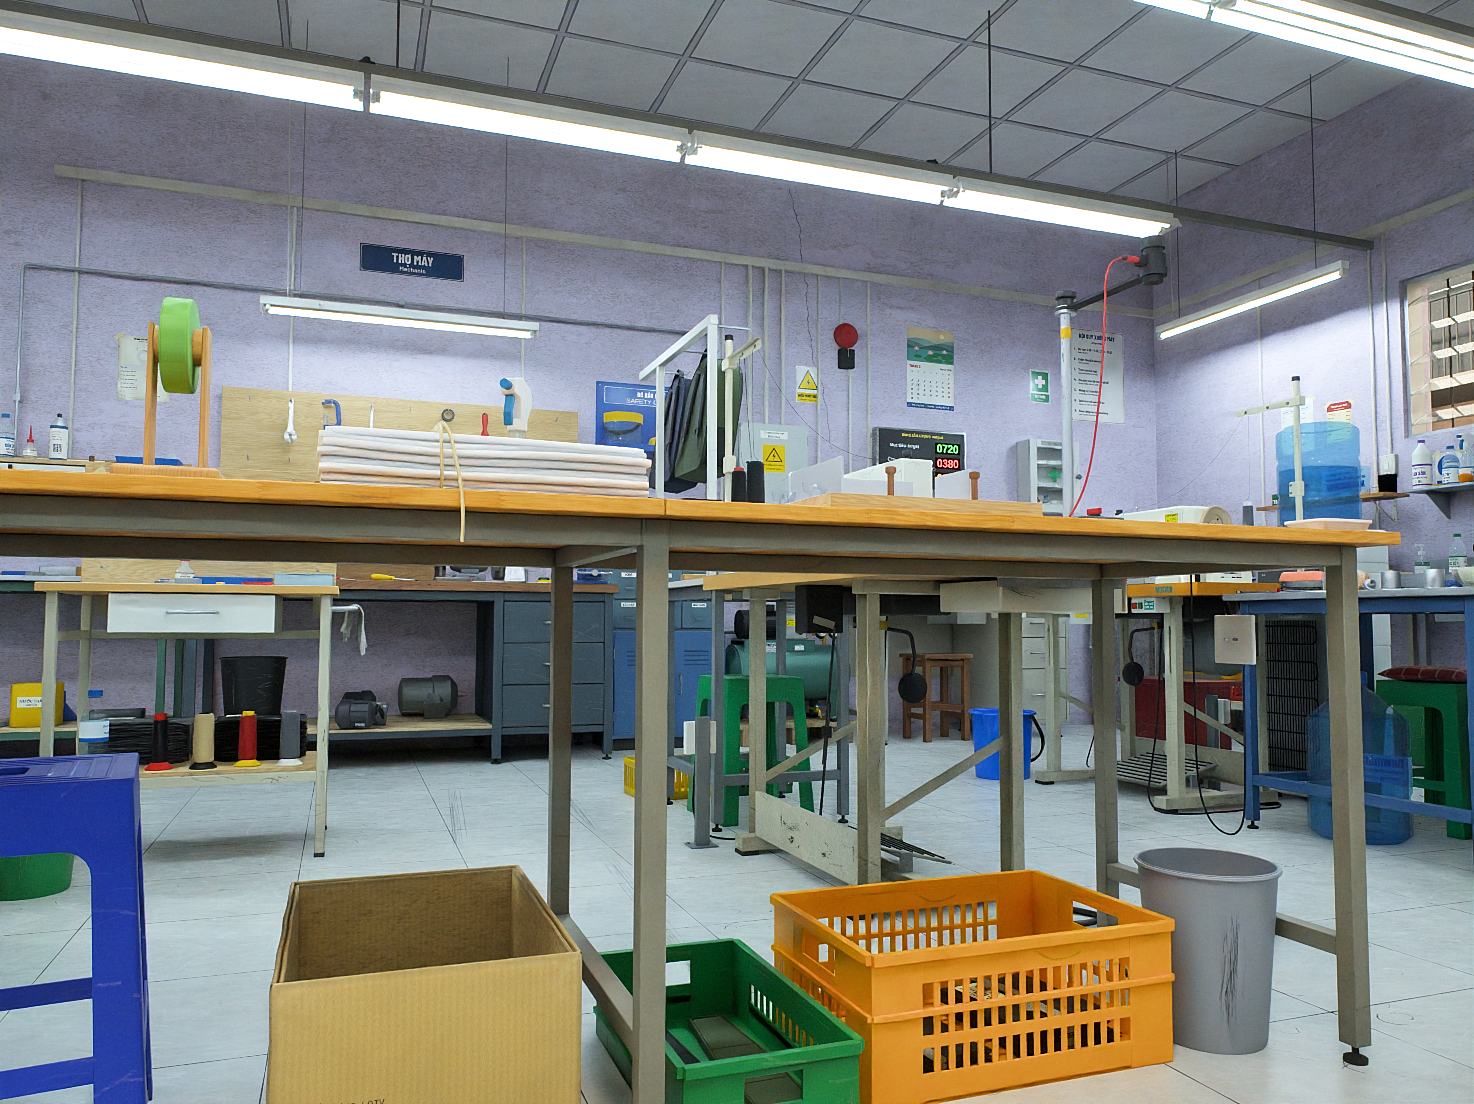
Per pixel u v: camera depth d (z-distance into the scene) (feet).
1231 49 16.375
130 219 15.895
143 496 3.240
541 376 17.946
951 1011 4.529
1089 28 15.829
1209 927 5.031
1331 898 7.904
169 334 3.576
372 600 16.629
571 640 5.438
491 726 15.175
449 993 3.638
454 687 16.645
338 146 16.993
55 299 15.498
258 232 16.509
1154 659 19.909
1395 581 9.201
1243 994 5.017
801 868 8.808
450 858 9.134
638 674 3.851
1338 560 5.023
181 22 15.755
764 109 18.363
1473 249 16.209
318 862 8.965
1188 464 21.593
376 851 9.401
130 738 9.249
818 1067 4.128
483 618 17.207
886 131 19.169
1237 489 20.392
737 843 9.365
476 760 15.581
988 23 15.365
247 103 16.552
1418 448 16.501
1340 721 5.018
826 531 4.093
